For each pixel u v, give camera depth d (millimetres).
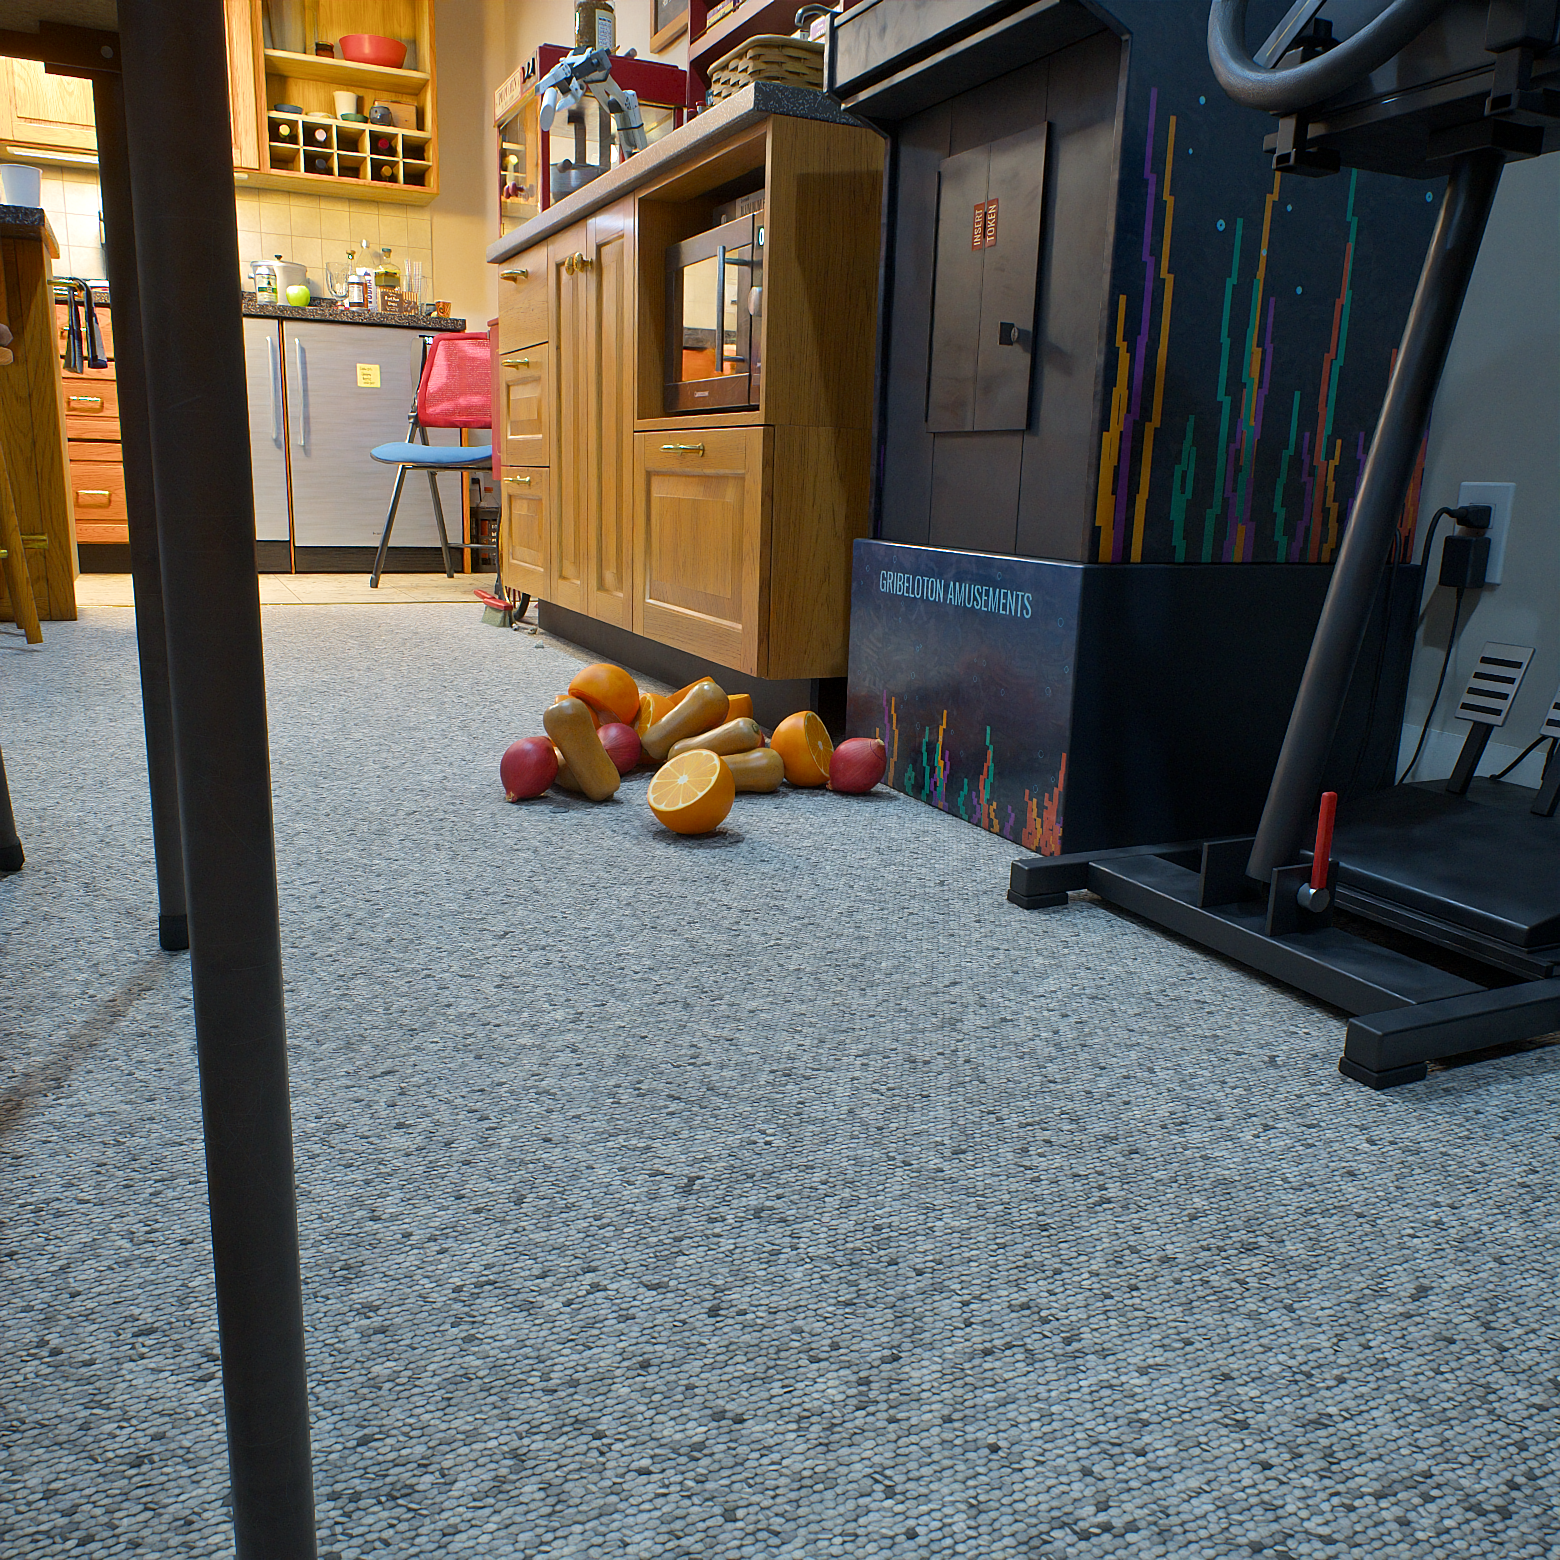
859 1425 570
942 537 1634
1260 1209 751
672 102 3309
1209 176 1326
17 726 1965
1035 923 1228
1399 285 1465
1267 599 1467
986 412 1519
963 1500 530
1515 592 1481
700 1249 696
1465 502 1524
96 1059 892
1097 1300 663
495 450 3742
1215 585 1431
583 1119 831
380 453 4142
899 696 1708
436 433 4806
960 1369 608
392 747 1901
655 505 2276
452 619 3501
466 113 5167
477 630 3283
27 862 1316
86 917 1165
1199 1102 880
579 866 1360
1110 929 1218
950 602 1582
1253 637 1471
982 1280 676
